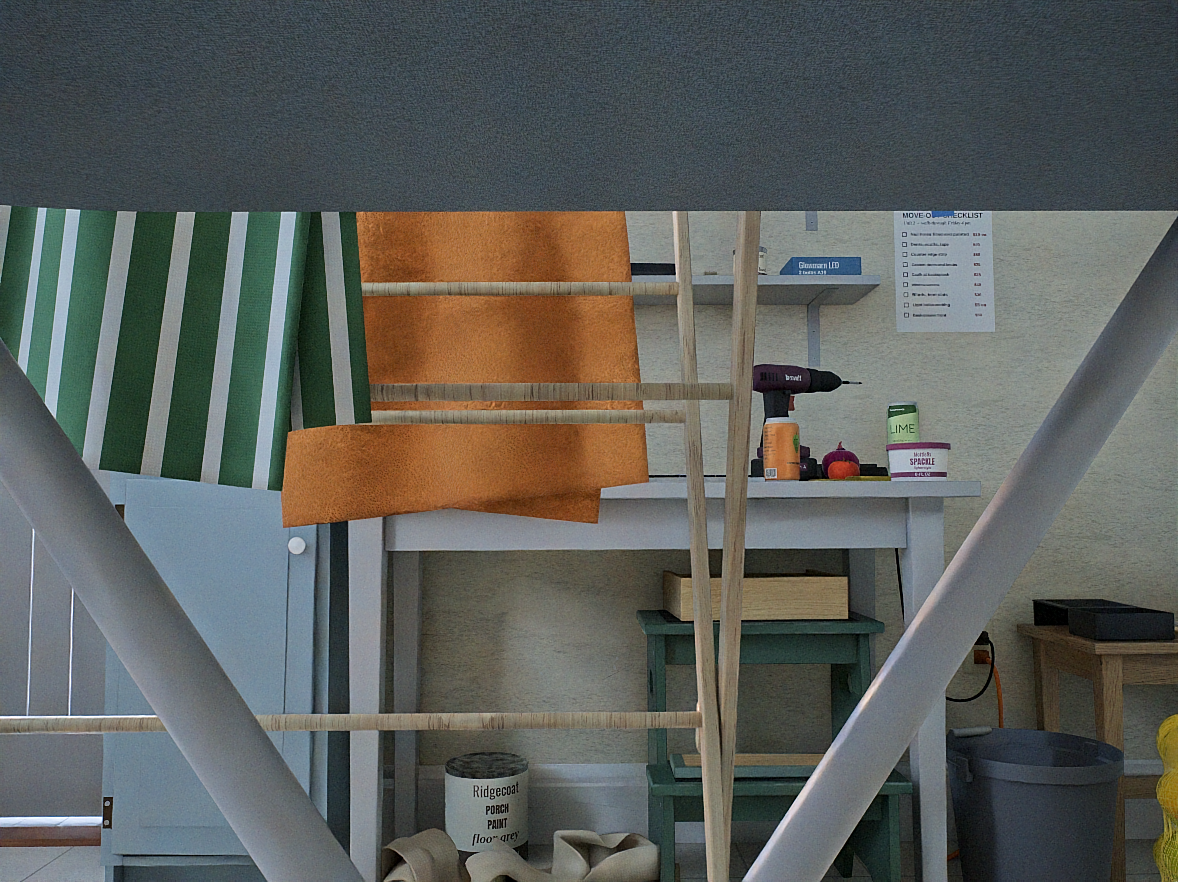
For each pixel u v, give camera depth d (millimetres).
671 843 1617
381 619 1666
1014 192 498
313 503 998
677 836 2114
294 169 460
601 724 809
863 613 2061
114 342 613
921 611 365
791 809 360
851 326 2206
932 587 1675
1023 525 357
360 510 1005
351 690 1655
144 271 622
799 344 2202
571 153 441
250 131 414
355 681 1656
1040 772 1663
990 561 357
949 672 356
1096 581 2176
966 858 1781
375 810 1645
